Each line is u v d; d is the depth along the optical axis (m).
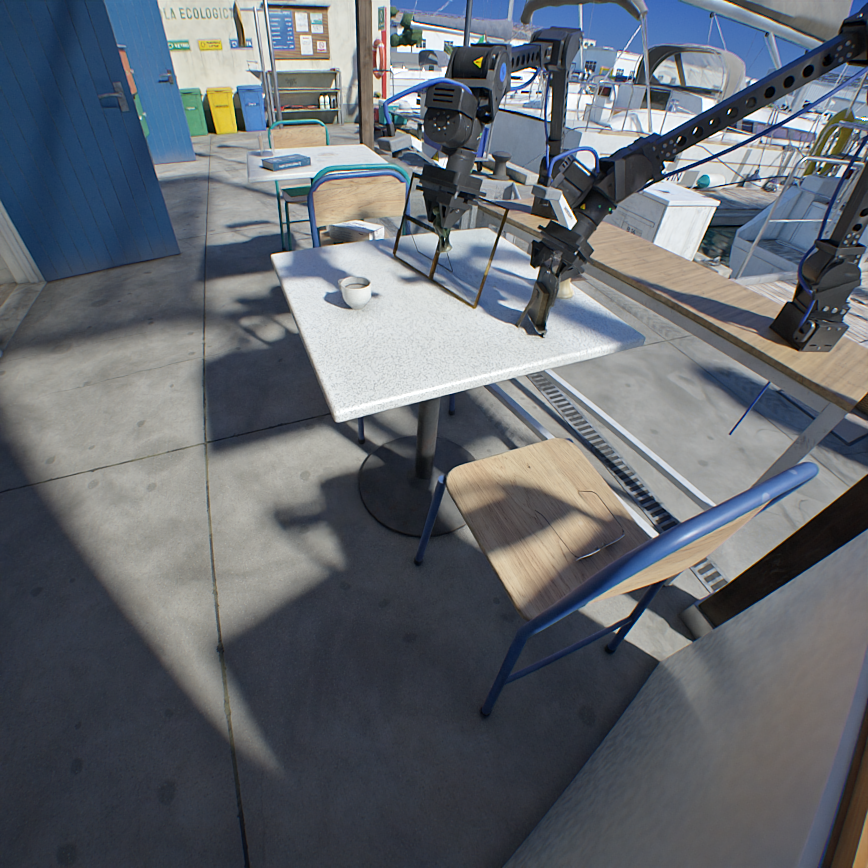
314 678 0.991
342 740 0.895
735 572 1.231
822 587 0.543
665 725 0.668
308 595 1.148
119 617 1.057
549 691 0.988
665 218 2.517
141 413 1.637
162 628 1.047
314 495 1.397
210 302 2.307
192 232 3.133
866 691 0.336
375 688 0.982
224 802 0.791
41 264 2.408
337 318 0.812
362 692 0.974
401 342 0.760
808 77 0.501
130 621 1.052
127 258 2.651
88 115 2.059
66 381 1.767
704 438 1.674
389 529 1.318
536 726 0.929
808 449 0.729
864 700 0.331
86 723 0.869
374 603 1.143
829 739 0.320
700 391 1.908
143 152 2.306
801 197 3.604
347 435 1.601
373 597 1.155
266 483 1.421
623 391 1.873
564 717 0.944
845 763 0.296
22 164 2.048
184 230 3.169
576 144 5.264
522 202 1.347
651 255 1.072
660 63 7.178
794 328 0.766
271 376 1.838
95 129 2.116
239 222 3.300
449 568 1.230
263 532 1.284
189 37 6.018
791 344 0.773
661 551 0.383
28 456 1.441
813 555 0.752
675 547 0.383
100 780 0.794
